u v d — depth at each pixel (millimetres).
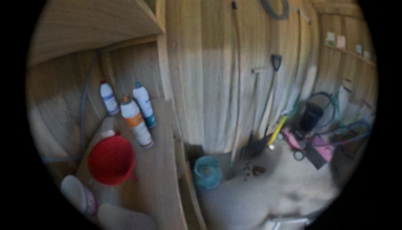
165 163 218
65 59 121
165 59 468
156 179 166
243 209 352
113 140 153
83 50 221
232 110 771
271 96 850
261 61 668
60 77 102
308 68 937
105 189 75
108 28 143
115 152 144
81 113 198
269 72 728
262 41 609
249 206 366
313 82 1181
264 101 844
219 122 788
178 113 664
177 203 111
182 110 662
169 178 175
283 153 825
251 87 732
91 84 291
